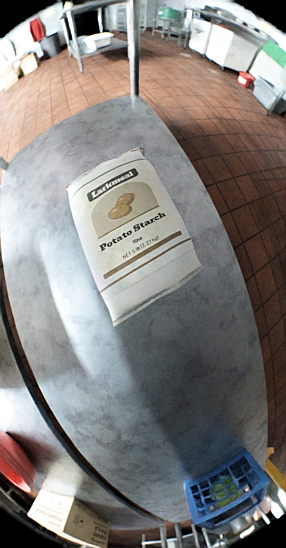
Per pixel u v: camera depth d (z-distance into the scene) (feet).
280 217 2.381
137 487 1.076
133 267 1.075
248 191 2.386
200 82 2.787
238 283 1.374
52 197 1.394
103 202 1.120
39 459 1.036
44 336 1.265
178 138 2.432
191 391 1.266
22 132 2.421
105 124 1.508
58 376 1.233
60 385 1.224
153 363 1.285
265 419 1.222
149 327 1.313
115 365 1.271
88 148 1.463
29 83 2.859
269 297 2.212
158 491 1.067
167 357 1.293
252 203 2.364
